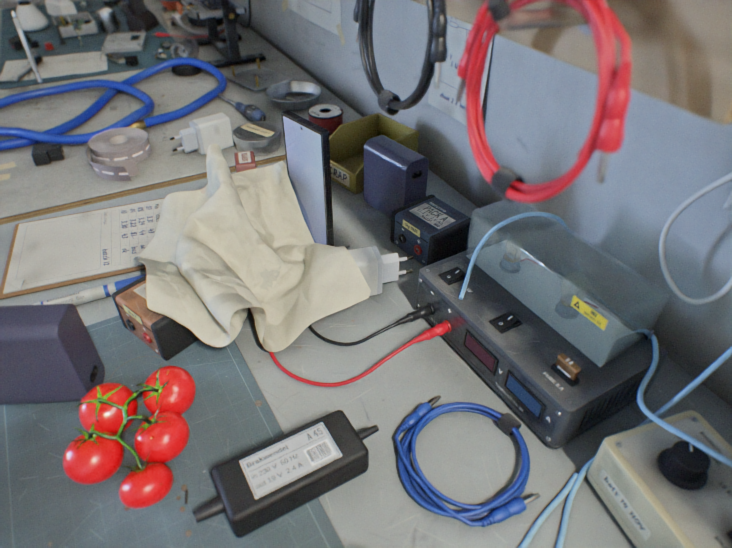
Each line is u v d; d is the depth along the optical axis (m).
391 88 0.873
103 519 0.388
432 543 0.377
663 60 0.232
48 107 0.987
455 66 0.700
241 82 1.066
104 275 0.603
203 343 0.523
